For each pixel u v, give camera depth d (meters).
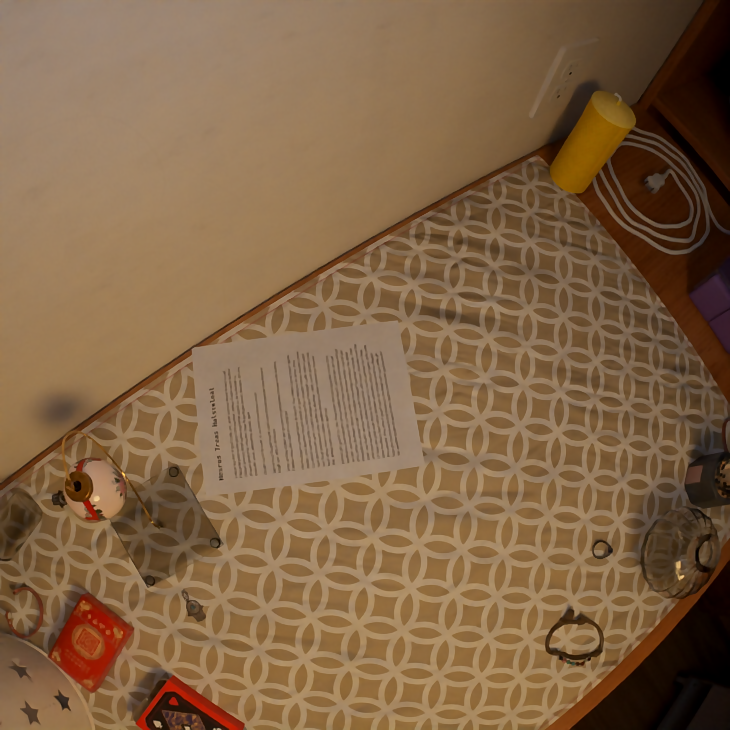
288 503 0.477
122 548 0.451
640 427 0.522
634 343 0.550
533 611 0.461
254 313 0.528
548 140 0.618
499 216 0.581
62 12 0.147
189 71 0.225
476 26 0.321
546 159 0.616
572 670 0.443
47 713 0.327
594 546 0.480
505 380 0.525
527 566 0.474
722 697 0.961
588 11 0.368
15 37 0.141
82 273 0.307
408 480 0.491
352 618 0.451
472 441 0.505
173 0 0.179
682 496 0.502
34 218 0.237
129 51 0.190
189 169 0.295
